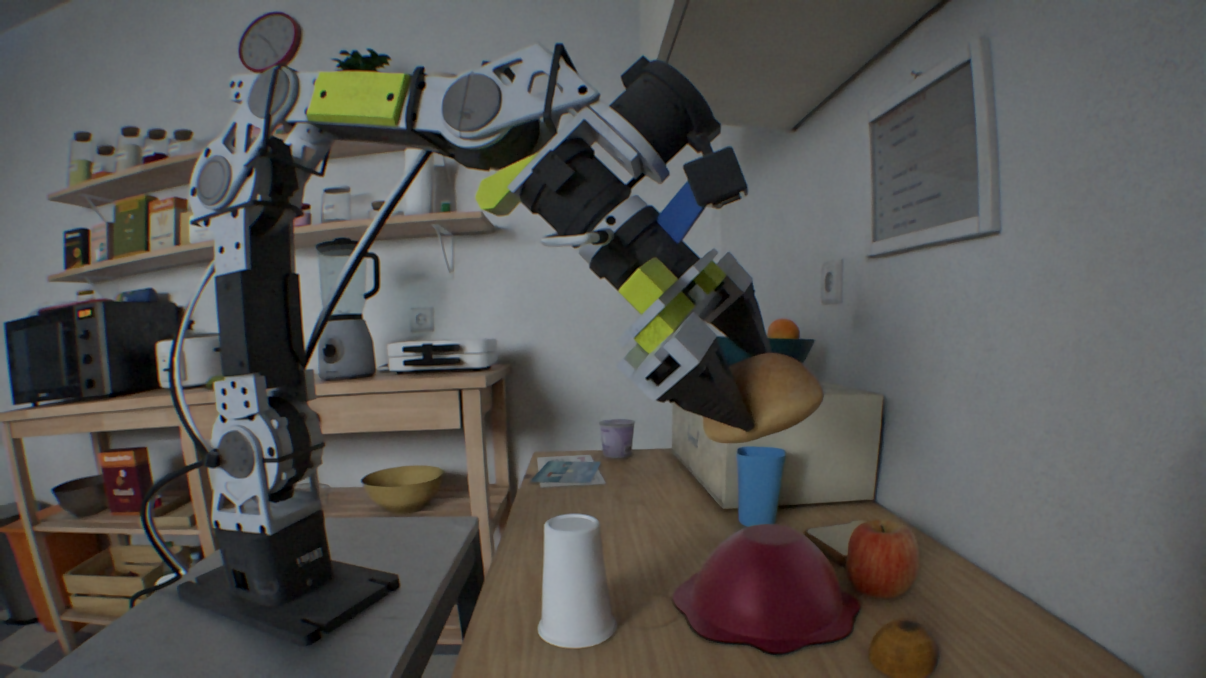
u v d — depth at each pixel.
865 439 0.791
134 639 0.340
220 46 1.321
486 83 0.298
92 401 1.171
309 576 0.443
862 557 0.504
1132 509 0.375
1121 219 0.357
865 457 0.798
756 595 0.448
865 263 0.834
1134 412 0.371
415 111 0.315
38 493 1.573
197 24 1.275
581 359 1.785
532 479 0.933
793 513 0.771
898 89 0.665
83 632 1.442
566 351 1.773
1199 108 0.254
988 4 0.447
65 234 1.246
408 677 0.391
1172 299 0.320
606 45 1.536
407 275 1.643
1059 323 0.451
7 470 1.520
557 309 1.736
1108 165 0.358
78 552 1.485
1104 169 0.363
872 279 0.817
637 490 0.886
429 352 1.342
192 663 0.326
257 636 0.376
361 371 1.338
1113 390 0.392
